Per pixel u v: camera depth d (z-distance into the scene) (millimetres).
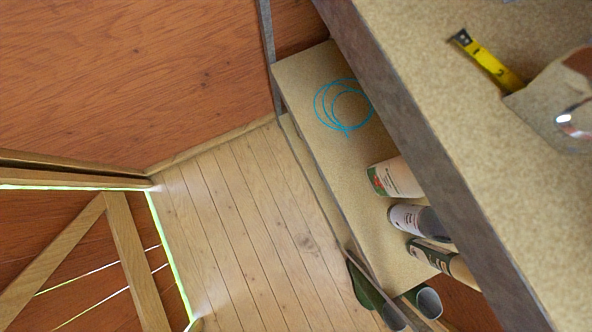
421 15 134
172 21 382
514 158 118
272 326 855
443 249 373
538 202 114
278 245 910
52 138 516
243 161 973
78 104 458
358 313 866
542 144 119
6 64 329
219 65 540
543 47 130
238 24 450
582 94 94
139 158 816
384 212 481
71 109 462
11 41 305
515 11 135
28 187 938
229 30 454
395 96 136
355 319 862
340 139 510
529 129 121
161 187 952
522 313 118
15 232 462
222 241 911
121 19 342
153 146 777
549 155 118
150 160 876
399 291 452
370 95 162
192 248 906
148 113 590
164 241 917
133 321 622
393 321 579
